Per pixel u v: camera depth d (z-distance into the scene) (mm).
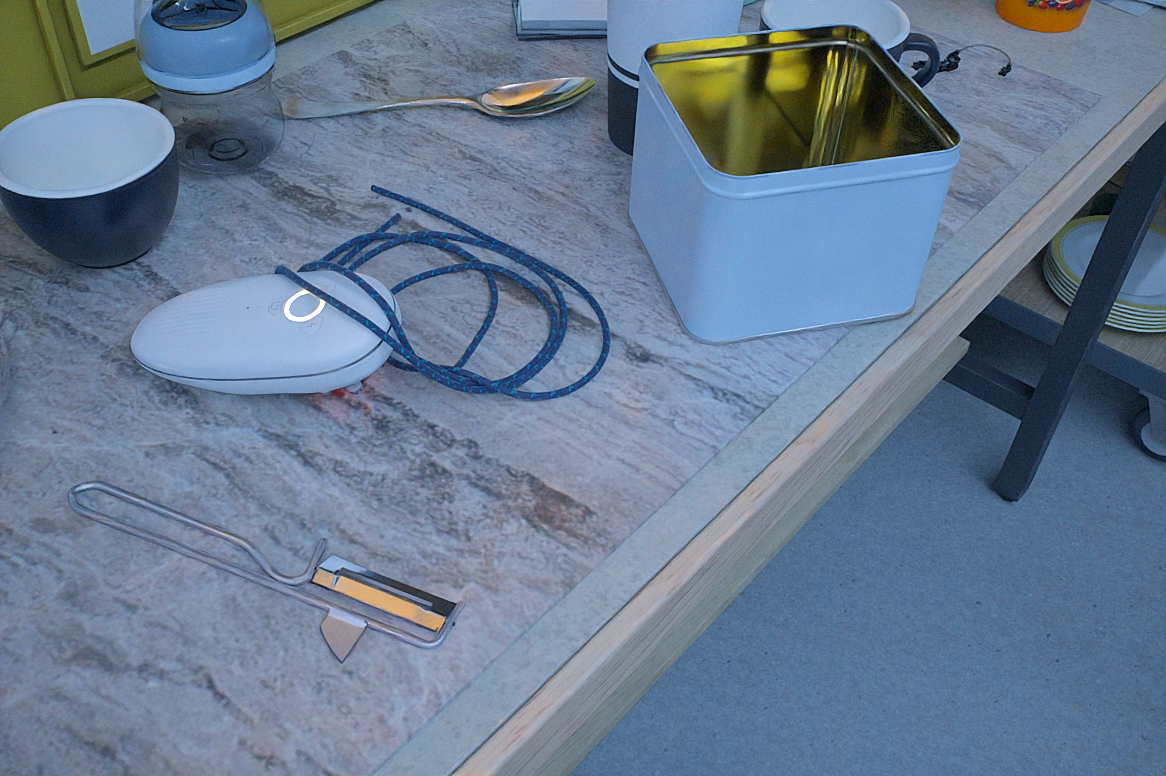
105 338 585
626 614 479
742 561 1338
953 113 769
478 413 555
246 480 520
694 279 576
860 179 542
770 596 1563
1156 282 1764
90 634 460
